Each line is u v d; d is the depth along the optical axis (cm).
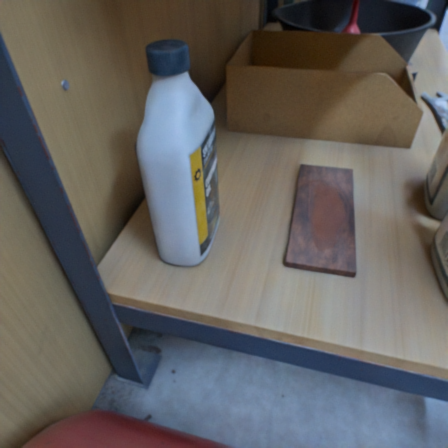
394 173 53.5
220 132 64.5
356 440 47.2
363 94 54.6
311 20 99.2
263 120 61.5
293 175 54.0
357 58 69.6
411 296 37.4
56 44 33.0
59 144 35.5
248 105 60.4
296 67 73.5
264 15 113.3
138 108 49.3
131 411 50.8
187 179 33.0
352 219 45.0
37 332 36.8
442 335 34.1
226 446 29.1
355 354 34.1
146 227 46.6
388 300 37.1
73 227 32.0
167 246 39.1
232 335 37.7
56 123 34.6
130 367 50.1
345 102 56.0
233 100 60.5
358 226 45.4
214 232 43.3
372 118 56.6
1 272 31.1
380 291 38.0
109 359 53.0
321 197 48.3
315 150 59.0
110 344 46.8
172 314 38.4
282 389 52.4
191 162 32.2
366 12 97.8
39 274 35.7
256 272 40.5
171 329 40.4
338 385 52.5
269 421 49.3
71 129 36.8
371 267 40.4
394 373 34.2
